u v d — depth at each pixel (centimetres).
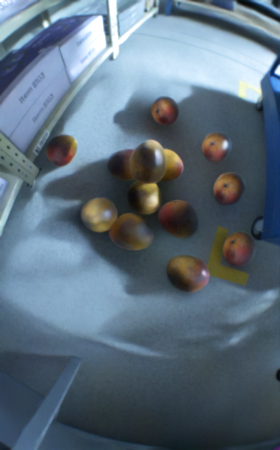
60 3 58.2
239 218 67.8
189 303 61.5
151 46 87.7
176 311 60.9
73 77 65.7
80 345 57.3
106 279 62.3
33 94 49.3
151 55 85.3
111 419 50.5
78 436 31.0
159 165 48.7
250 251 53.0
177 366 56.7
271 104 57.6
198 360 57.3
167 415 51.6
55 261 62.8
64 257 63.2
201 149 72.8
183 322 60.2
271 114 57.5
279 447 27.0
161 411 52.1
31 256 62.7
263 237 52.4
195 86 80.6
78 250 63.8
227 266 64.3
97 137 72.4
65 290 61.0
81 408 51.1
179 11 105.7
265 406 51.1
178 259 55.2
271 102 57.6
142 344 58.3
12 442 22.7
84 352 56.8
